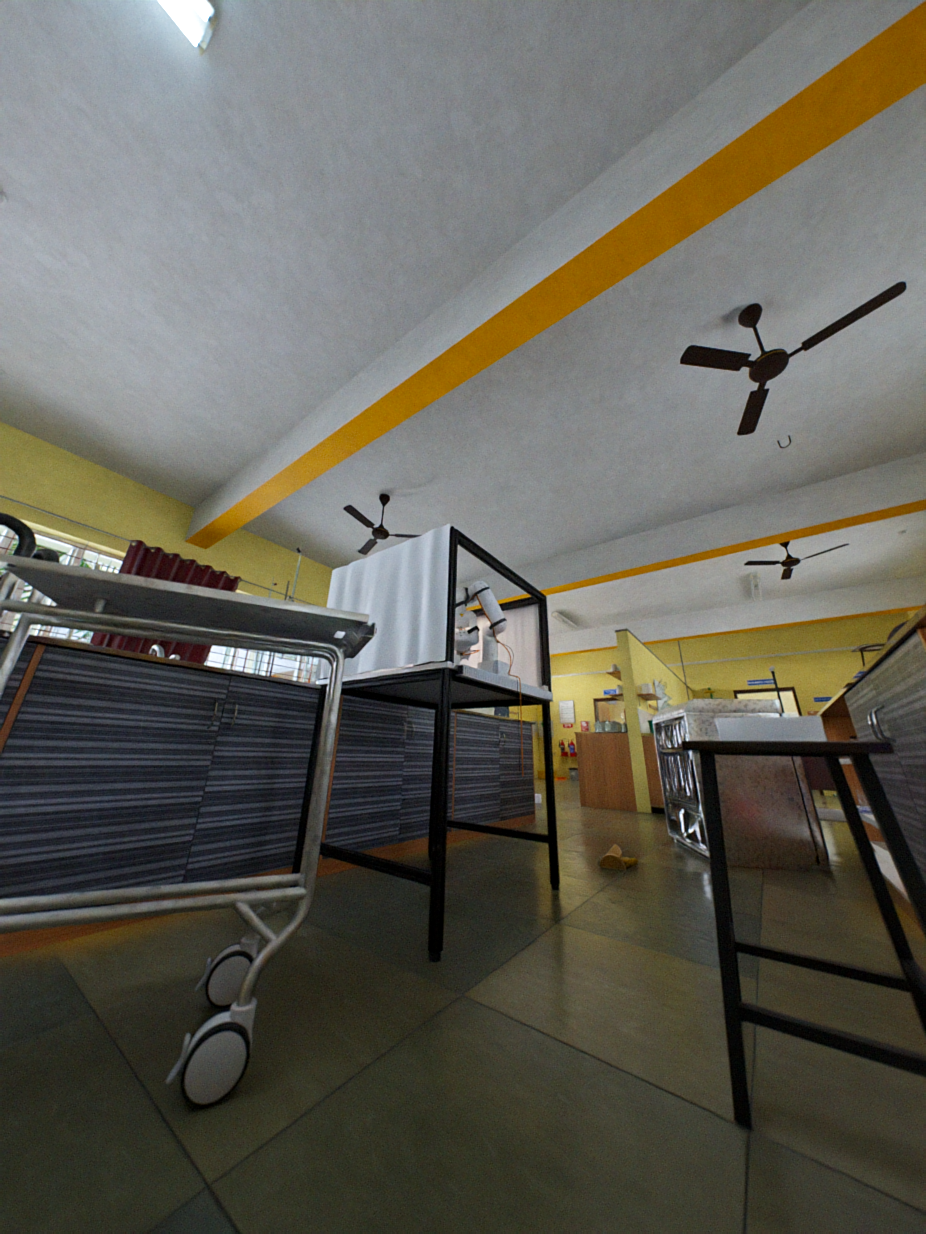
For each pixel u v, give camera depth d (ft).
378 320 9.177
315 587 20.690
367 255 7.981
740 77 5.537
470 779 9.678
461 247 7.812
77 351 10.109
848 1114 2.235
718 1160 1.956
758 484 14.219
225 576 16.714
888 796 4.789
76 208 7.405
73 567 2.683
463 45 5.585
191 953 3.766
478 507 16.011
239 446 13.139
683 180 5.651
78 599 3.106
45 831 3.955
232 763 5.453
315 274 8.325
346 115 6.230
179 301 8.905
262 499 13.171
